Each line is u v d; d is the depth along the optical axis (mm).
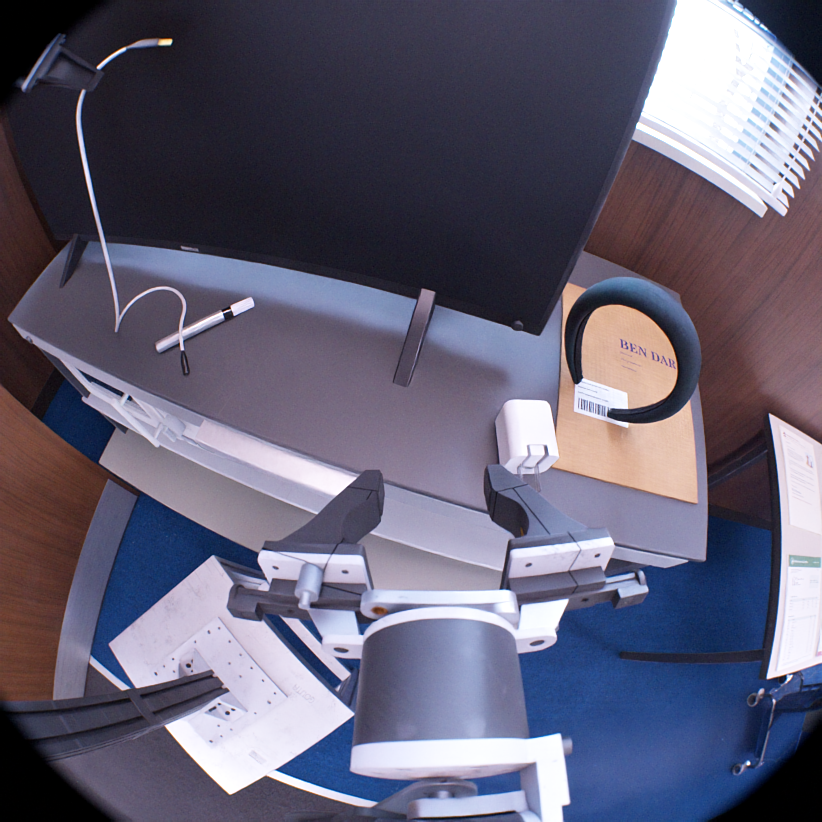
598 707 935
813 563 488
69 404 1308
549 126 218
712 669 964
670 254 550
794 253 397
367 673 100
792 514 555
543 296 363
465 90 212
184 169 322
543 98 199
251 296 465
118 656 537
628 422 385
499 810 64
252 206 359
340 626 128
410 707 81
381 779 788
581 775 783
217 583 676
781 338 553
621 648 1050
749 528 1292
